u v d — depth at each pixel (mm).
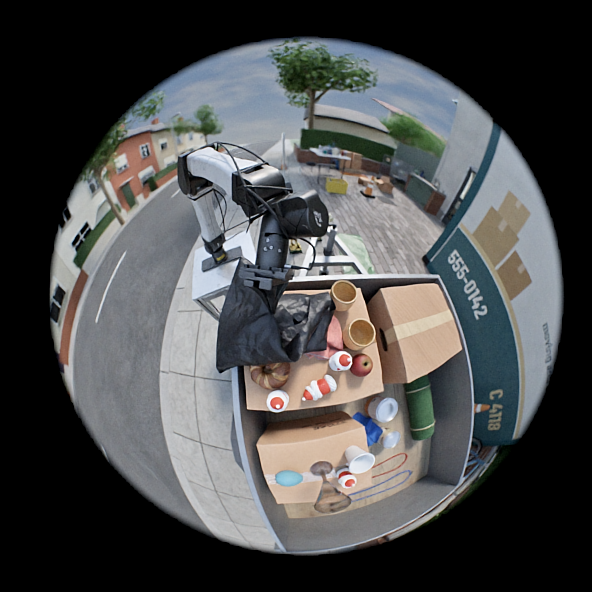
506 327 450
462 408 284
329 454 265
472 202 664
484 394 509
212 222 377
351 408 542
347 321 441
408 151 2807
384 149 3468
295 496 163
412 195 3166
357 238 1775
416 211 2712
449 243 1188
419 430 375
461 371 370
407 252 1760
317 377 356
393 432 396
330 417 467
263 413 481
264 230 227
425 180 2636
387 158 3521
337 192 2514
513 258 339
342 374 363
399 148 3125
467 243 915
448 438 267
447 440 265
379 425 487
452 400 366
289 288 522
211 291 494
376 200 2584
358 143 3423
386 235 1899
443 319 455
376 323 546
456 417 293
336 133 3127
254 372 325
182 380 840
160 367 841
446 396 415
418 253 1789
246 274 219
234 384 321
